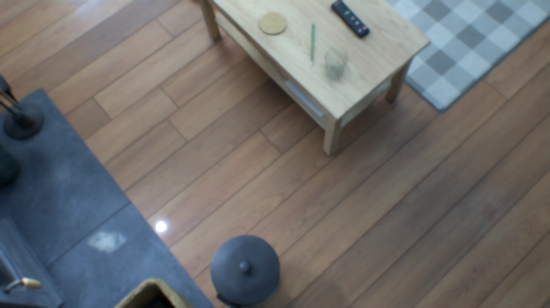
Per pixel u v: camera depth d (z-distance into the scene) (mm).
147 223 1808
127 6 2196
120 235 1785
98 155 1922
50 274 1738
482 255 1733
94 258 1755
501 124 1925
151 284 1448
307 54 1579
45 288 1593
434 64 2030
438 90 1983
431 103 1962
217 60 2074
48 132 1953
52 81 2058
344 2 1654
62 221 1811
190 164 1896
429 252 1742
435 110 1954
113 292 1708
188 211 1825
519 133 1908
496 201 1806
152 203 1841
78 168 1890
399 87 1864
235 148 1917
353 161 1882
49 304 1516
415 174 1855
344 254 1749
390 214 1800
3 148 1787
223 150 1915
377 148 1900
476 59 2033
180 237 1788
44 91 2037
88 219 1811
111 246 1770
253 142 1924
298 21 1630
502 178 1840
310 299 1693
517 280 1697
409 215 1796
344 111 1498
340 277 1719
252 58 1923
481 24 2099
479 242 1751
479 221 1780
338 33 1607
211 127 1955
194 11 2176
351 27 1600
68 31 2153
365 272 1723
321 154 1897
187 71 2057
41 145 1932
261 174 1873
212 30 2041
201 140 1934
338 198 1828
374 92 1838
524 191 1818
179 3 2195
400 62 1558
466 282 1699
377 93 1836
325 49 1585
